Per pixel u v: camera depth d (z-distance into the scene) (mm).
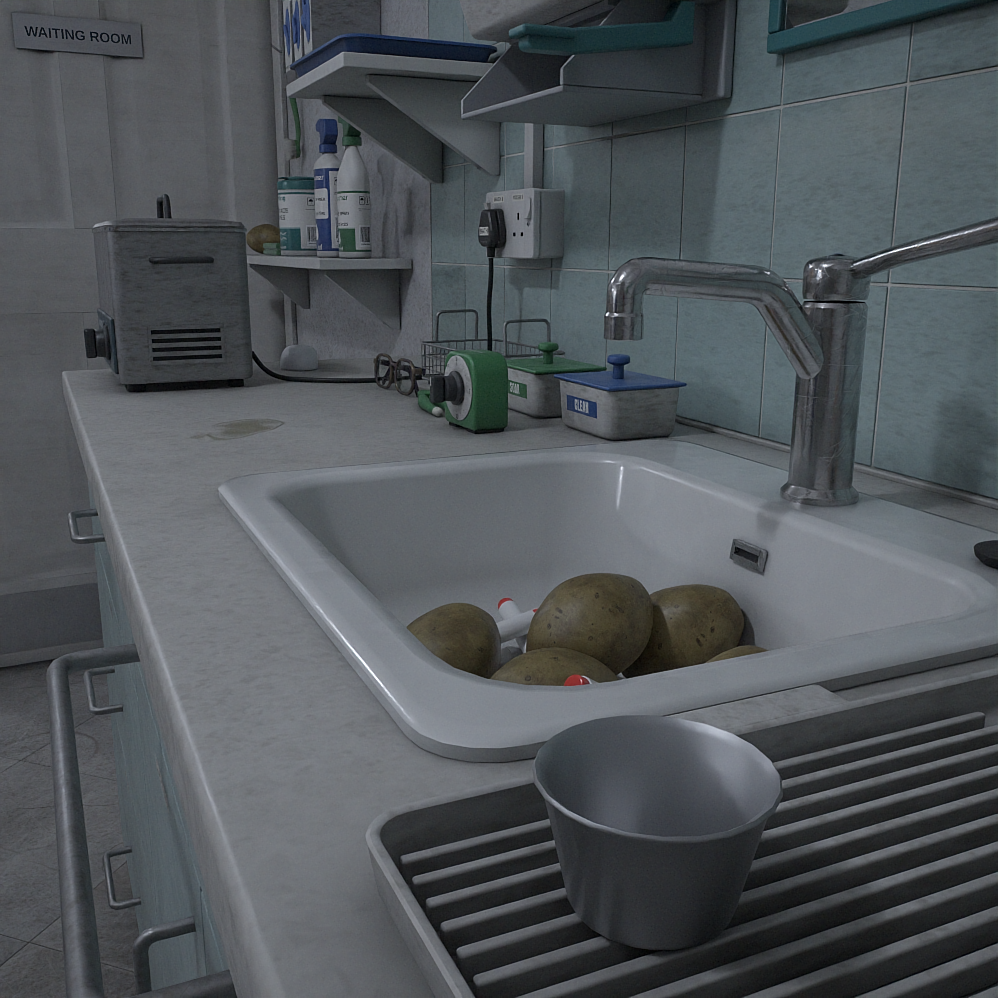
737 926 265
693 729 291
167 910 875
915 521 668
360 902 295
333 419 1109
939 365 777
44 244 2455
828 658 446
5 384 2487
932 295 776
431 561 836
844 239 853
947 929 264
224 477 832
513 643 817
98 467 869
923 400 794
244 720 408
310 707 419
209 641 488
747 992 251
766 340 958
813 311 688
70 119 2422
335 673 452
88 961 415
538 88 1166
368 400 1244
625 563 857
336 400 1244
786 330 677
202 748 385
